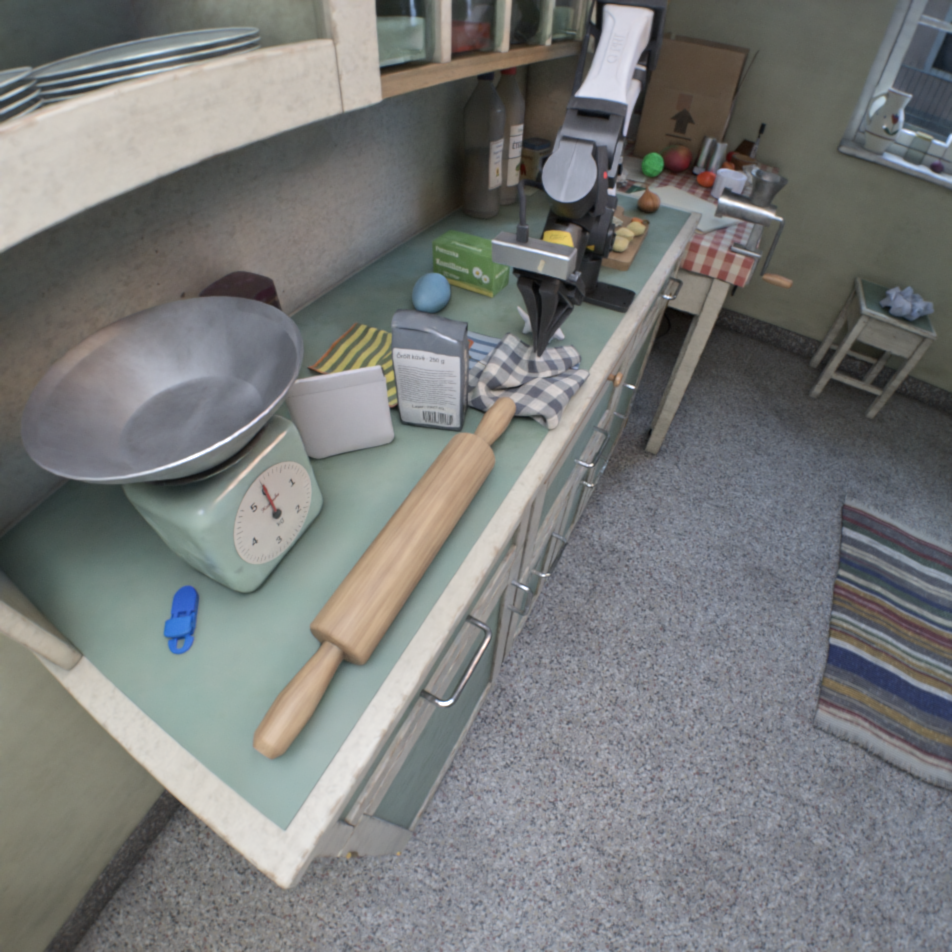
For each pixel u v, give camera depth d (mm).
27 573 447
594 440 1018
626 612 1394
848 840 1020
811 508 1670
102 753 762
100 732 744
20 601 380
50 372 325
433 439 589
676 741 1171
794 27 1463
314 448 544
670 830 1045
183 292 579
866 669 1291
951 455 1896
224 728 373
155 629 421
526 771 1120
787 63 1555
